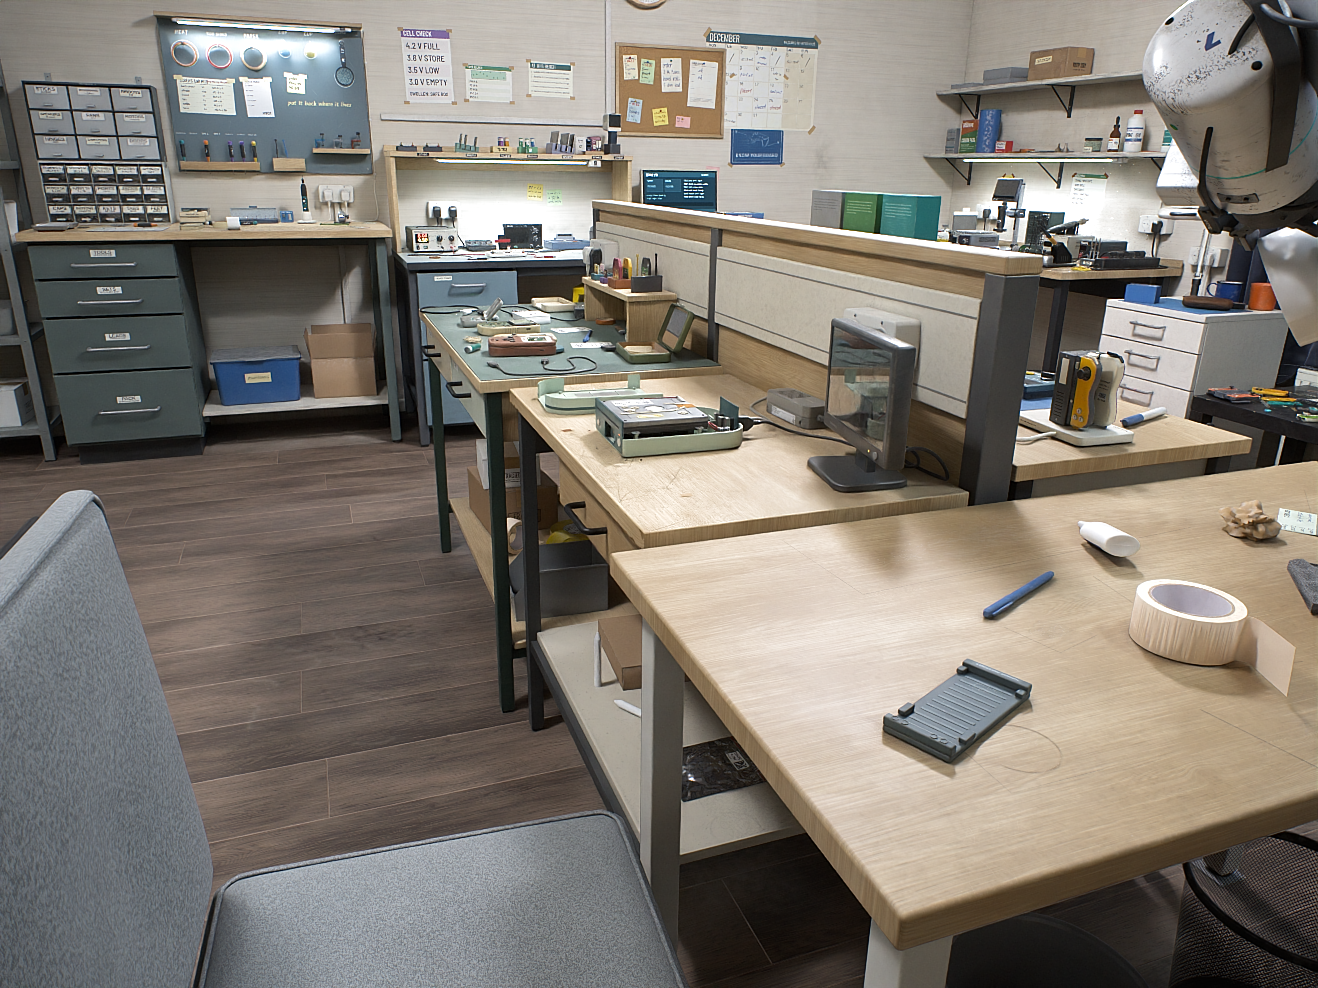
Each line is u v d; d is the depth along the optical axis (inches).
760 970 55.68
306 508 128.38
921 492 48.97
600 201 105.58
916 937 22.02
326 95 157.50
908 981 24.34
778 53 183.03
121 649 29.51
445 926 34.91
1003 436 48.73
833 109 190.76
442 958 33.82
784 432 59.66
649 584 38.67
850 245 58.08
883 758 27.50
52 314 135.07
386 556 113.18
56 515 28.34
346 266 167.75
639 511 45.69
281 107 155.75
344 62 155.91
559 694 68.33
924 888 22.55
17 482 136.89
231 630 94.87
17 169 145.71
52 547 26.70
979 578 39.71
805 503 47.11
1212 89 26.53
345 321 170.40
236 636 93.69
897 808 25.36
